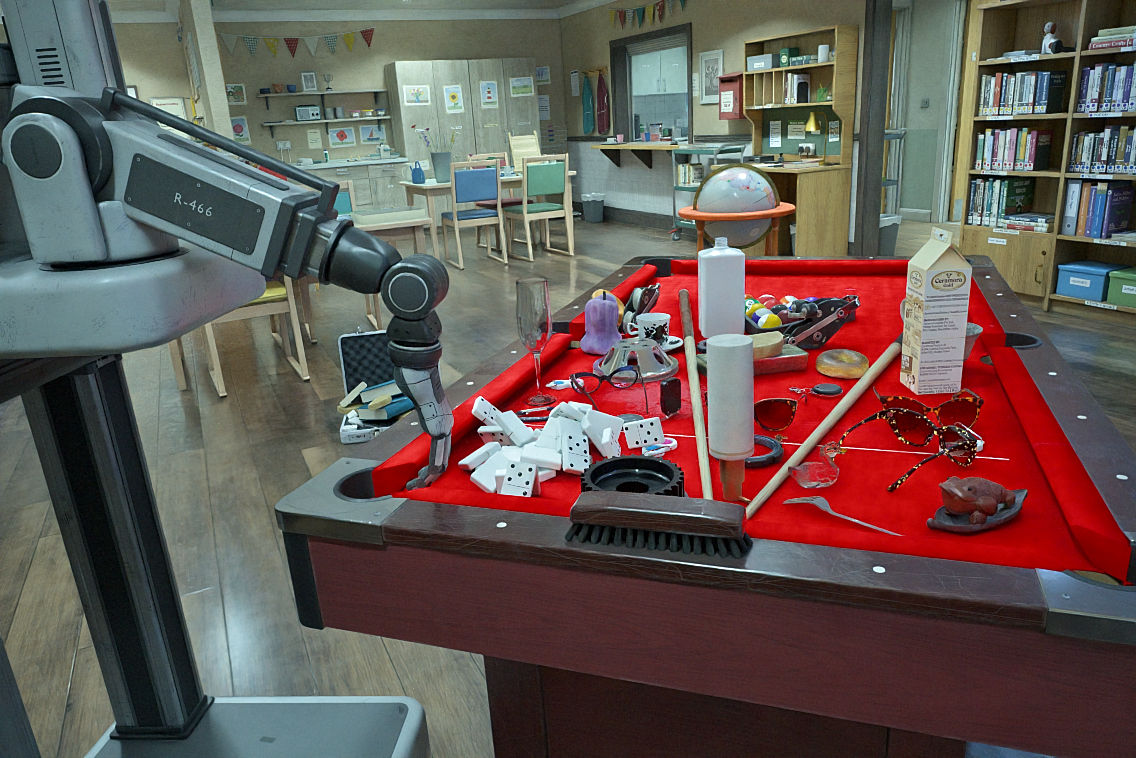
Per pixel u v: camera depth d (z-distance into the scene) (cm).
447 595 93.2
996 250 485.1
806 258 233.7
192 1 566.4
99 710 185.1
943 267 126.6
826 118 610.7
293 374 434.2
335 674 192.3
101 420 120.3
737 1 700.8
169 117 91.4
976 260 215.1
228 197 89.7
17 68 104.8
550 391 145.9
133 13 807.4
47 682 196.0
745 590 80.1
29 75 104.4
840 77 588.8
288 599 224.5
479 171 690.9
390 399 334.0
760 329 166.9
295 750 133.2
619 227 913.5
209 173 89.1
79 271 89.6
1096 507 86.4
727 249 168.7
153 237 94.2
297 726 138.6
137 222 92.4
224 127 595.3
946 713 77.1
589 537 87.0
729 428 96.4
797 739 103.1
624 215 947.1
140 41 820.5
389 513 94.8
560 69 1020.8
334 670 193.7
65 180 86.0
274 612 218.8
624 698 110.2
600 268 677.7
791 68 625.7
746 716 104.5
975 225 497.7
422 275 92.3
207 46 577.3
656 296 183.5
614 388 145.3
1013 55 469.0
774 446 113.7
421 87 901.8
